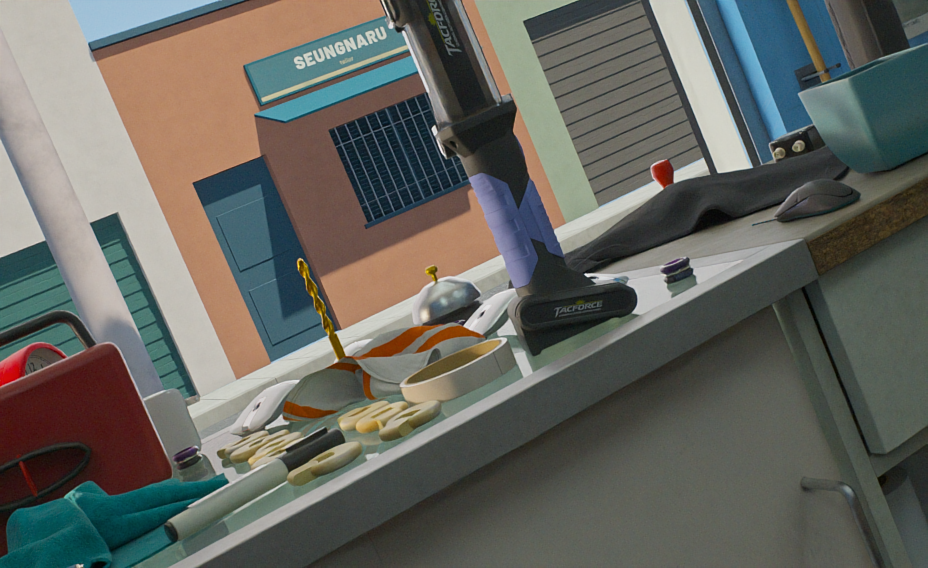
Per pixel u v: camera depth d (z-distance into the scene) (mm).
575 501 799
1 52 3927
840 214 874
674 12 3070
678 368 845
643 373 774
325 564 711
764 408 873
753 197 1134
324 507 675
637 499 820
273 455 854
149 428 955
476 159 832
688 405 845
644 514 821
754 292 818
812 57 2872
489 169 832
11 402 920
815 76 2873
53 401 930
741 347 870
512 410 731
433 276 1203
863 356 875
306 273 1124
